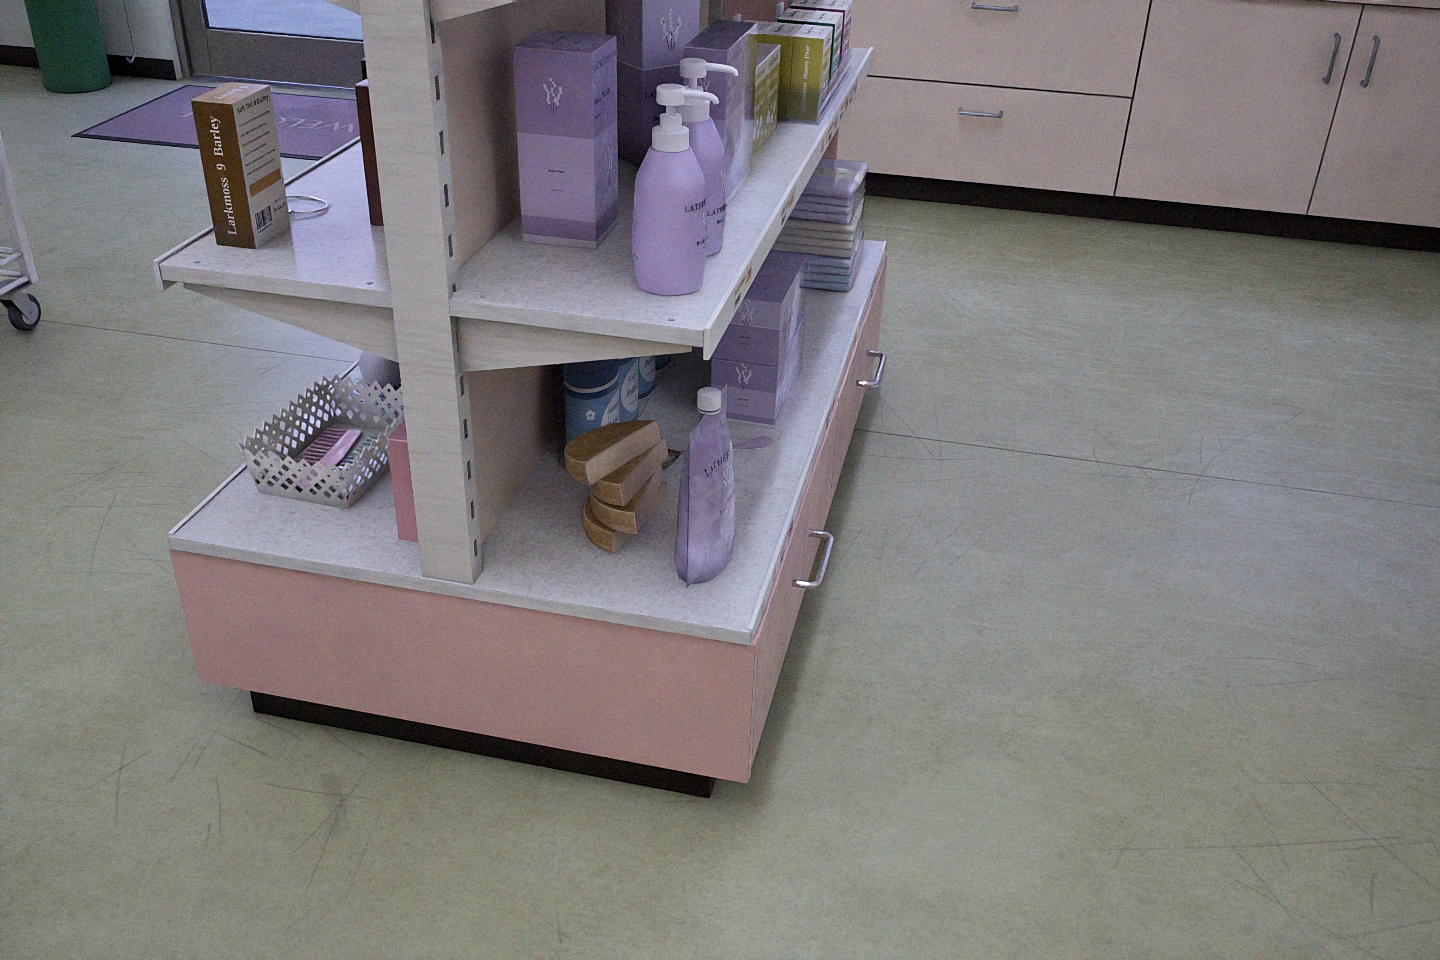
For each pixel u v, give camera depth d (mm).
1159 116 3165
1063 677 1771
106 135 3730
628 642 1432
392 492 1603
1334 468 2282
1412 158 3082
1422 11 2925
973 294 2910
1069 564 2005
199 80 4284
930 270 3026
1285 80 3061
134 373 2472
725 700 1442
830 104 1910
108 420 2313
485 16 1311
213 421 2320
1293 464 2290
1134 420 2416
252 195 1342
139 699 1684
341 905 1409
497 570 1467
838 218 2114
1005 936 1397
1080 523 2106
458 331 1297
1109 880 1467
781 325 1701
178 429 2292
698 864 1471
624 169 1625
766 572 1478
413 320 1287
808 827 1524
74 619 1823
